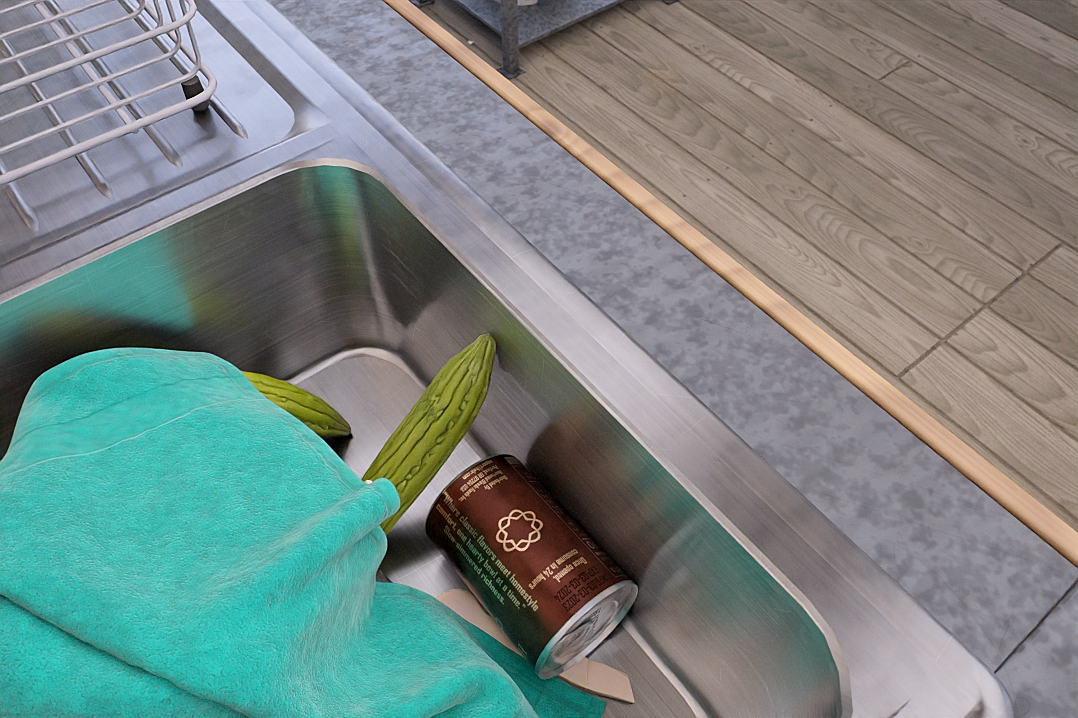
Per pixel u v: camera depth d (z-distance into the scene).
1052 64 2.088
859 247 1.708
